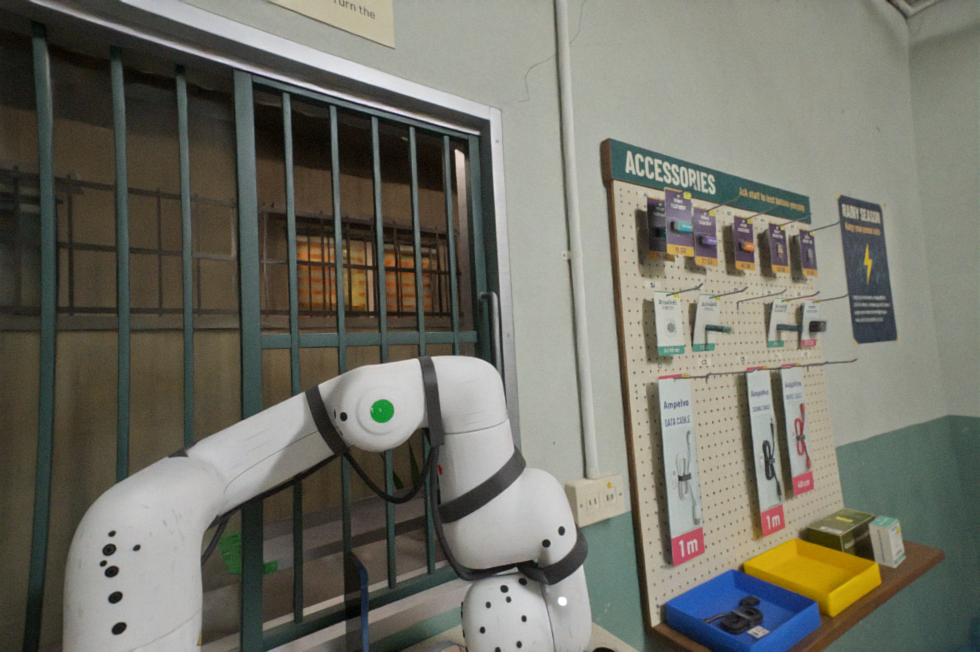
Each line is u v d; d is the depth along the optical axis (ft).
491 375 1.401
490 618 1.331
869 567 3.194
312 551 4.319
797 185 4.521
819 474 4.078
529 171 2.663
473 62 2.507
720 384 3.416
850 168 5.222
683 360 3.200
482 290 2.539
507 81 2.629
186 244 1.888
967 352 5.975
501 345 2.462
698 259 3.250
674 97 3.528
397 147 11.038
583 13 3.034
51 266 1.669
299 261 7.082
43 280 1.655
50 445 1.629
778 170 4.339
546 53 2.820
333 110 2.182
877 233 5.466
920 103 6.332
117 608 1.057
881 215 5.573
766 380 3.574
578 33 2.993
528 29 2.753
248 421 1.589
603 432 2.803
